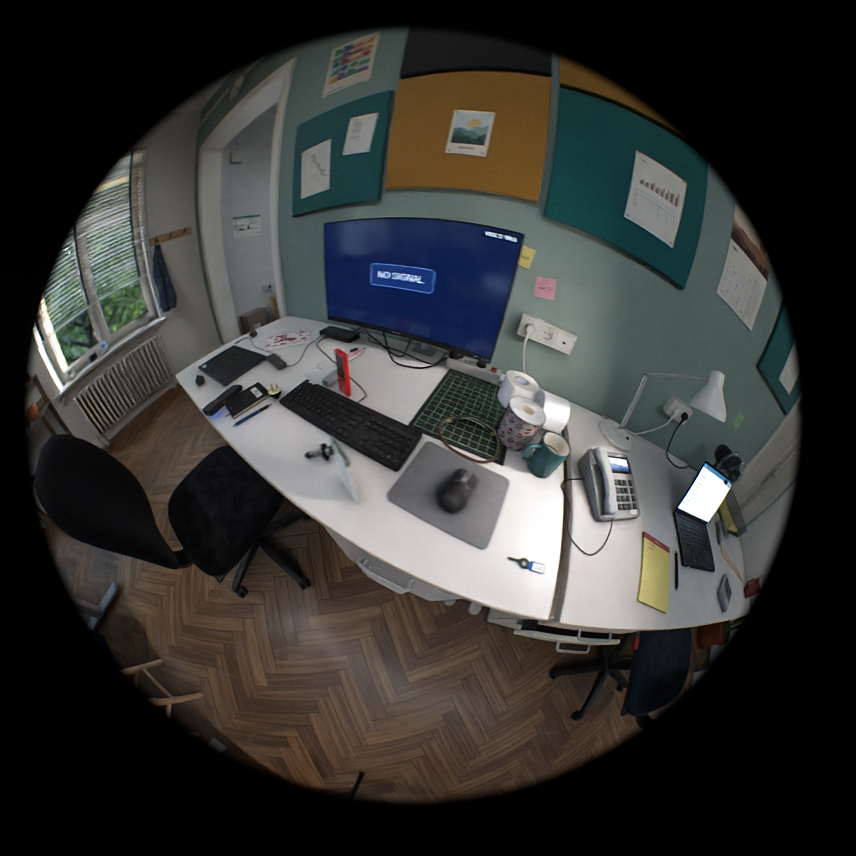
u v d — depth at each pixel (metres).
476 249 0.423
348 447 0.515
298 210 0.748
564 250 0.508
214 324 1.958
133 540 0.167
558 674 0.401
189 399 1.550
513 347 0.819
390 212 0.668
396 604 0.765
